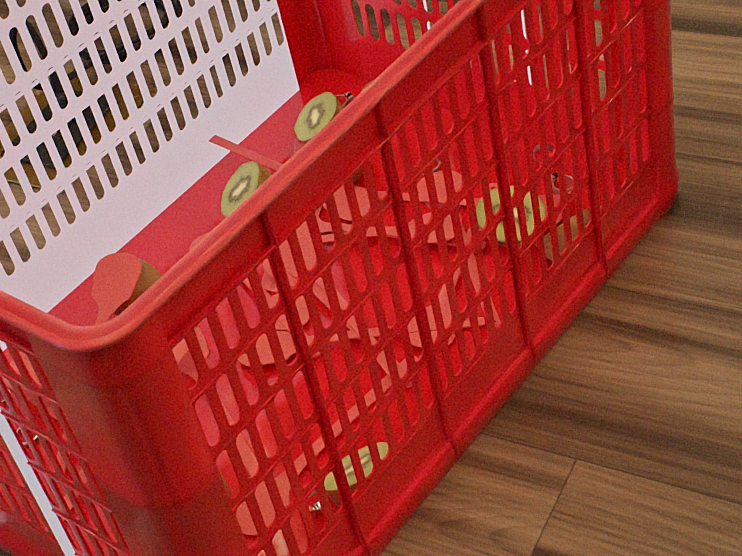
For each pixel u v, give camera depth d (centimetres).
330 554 101.6
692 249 123.6
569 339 118.6
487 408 112.1
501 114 136.7
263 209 80.9
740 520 103.4
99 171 129.5
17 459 95.5
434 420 107.4
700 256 122.8
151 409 80.0
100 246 132.6
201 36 160.8
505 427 113.1
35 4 118.0
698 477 106.6
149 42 129.2
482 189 102.1
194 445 84.1
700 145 133.0
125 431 80.6
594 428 111.5
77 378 78.9
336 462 97.7
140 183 134.1
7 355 127.0
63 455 90.9
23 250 139.2
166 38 130.7
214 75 155.0
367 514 103.9
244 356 120.2
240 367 120.9
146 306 76.4
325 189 86.9
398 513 106.3
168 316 79.4
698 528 103.5
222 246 79.1
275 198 81.4
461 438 110.3
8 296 79.1
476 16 94.1
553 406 113.8
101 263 124.8
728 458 107.4
